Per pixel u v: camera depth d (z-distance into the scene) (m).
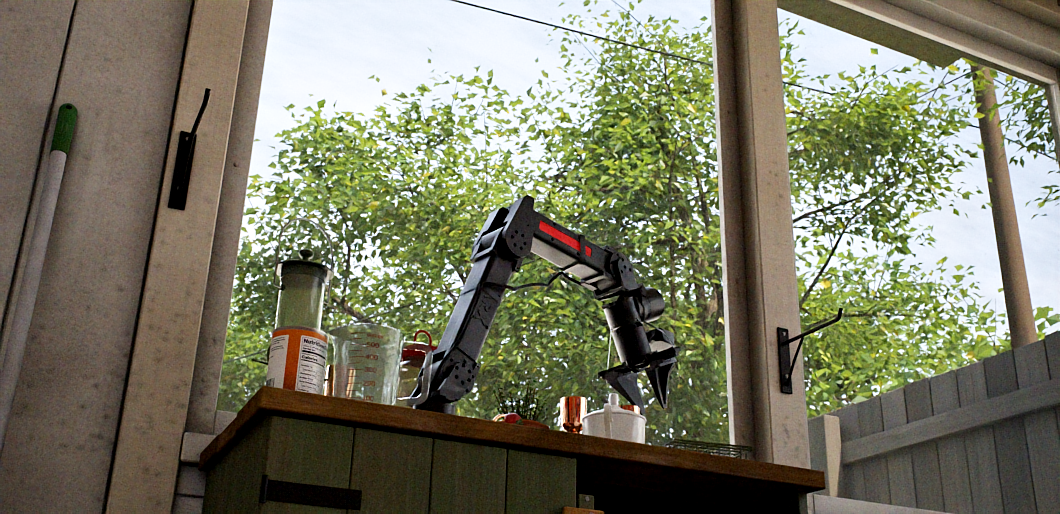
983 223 2.811
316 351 1.426
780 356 2.219
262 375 1.815
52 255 1.660
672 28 2.532
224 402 1.772
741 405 2.202
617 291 1.936
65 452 1.576
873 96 2.781
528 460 1.436
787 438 2.161
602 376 1.958
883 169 2.704
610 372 1.923
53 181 1.653
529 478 1.427
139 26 1.851
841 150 2.657
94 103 1.770
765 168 2.386
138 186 1.757
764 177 2.375
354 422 1.340
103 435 1.607
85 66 1.784
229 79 1.867
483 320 1.655
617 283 1.895
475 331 1.639
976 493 2.476
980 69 3.031
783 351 2.227
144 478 1.590
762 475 1.589
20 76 1.730
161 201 1.742
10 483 1.530
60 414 1.590
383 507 1.325
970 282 2.711
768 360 2.206
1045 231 2.919
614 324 1.898
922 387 2.511
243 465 1.384
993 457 2.540
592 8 2.437
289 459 1.292
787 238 2.345
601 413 1.603
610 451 1.486
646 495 1.710
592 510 1.440
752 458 2.170
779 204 2.368
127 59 1.822
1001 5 3.013
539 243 1.808
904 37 2.922
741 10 2.548
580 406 1.754
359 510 1.310
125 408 1.612
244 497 1.340
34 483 1.544
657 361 1.866
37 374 1.594
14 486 1.531
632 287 1.900
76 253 1.677
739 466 1.576
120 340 1.664
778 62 2.521
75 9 1.822
